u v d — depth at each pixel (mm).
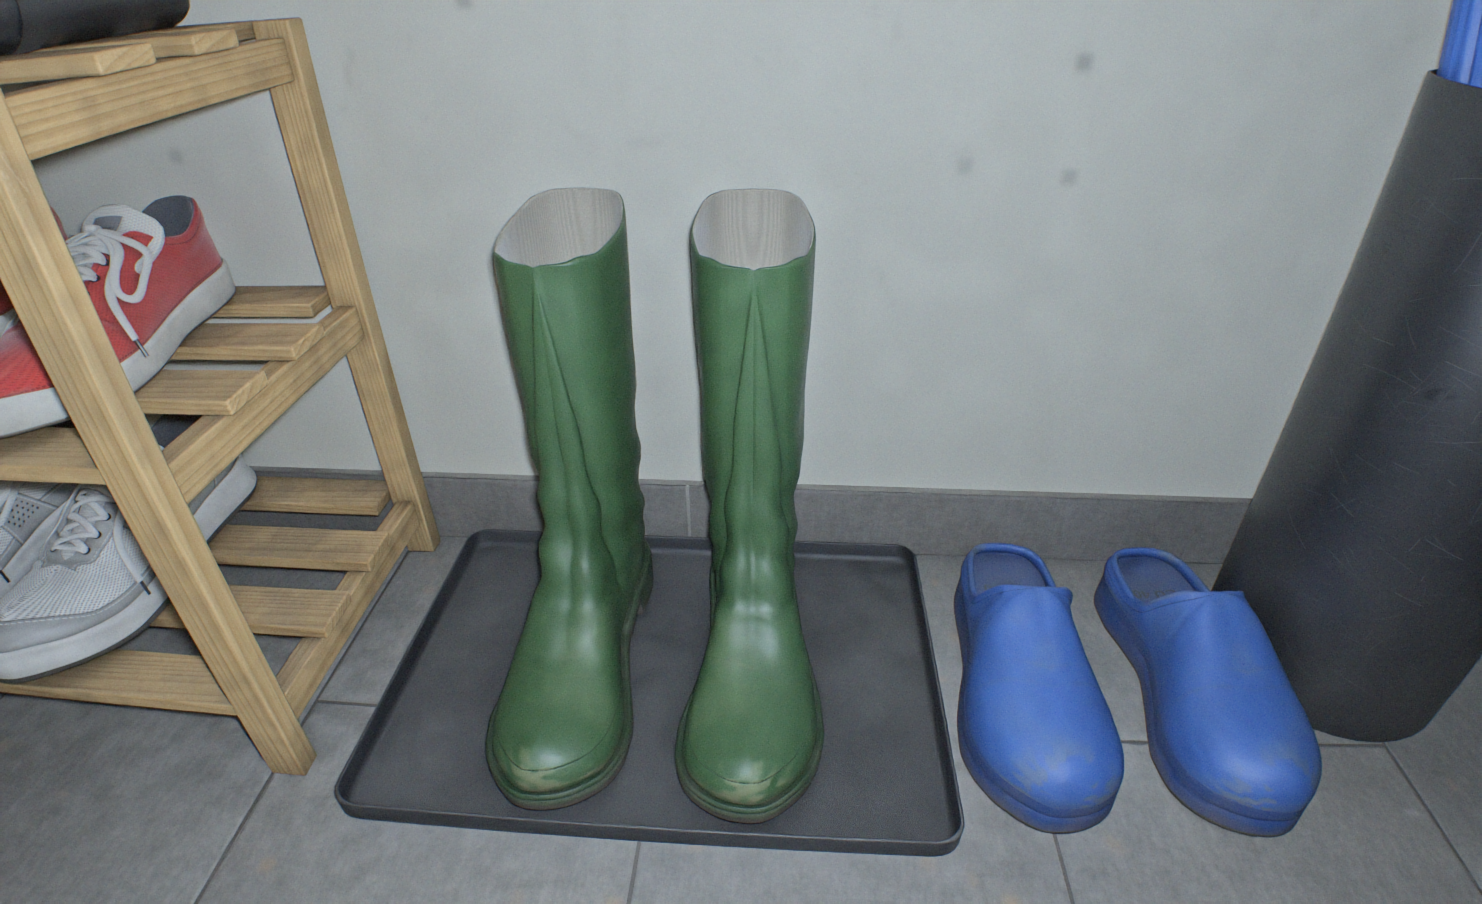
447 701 641
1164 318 644
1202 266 617
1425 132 445
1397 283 470
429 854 532
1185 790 544
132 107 404
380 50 564
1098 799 510
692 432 740
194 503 680
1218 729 530
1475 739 594
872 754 598
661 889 513
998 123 568
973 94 558
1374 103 537
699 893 511
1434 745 592
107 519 601
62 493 688
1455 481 469
